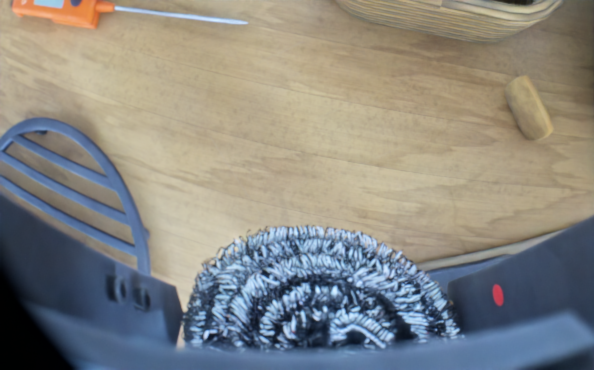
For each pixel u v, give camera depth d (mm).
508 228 294
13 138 216
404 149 302
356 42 323
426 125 312
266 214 267
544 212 303
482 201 299
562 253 66
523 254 78
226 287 91
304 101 301
